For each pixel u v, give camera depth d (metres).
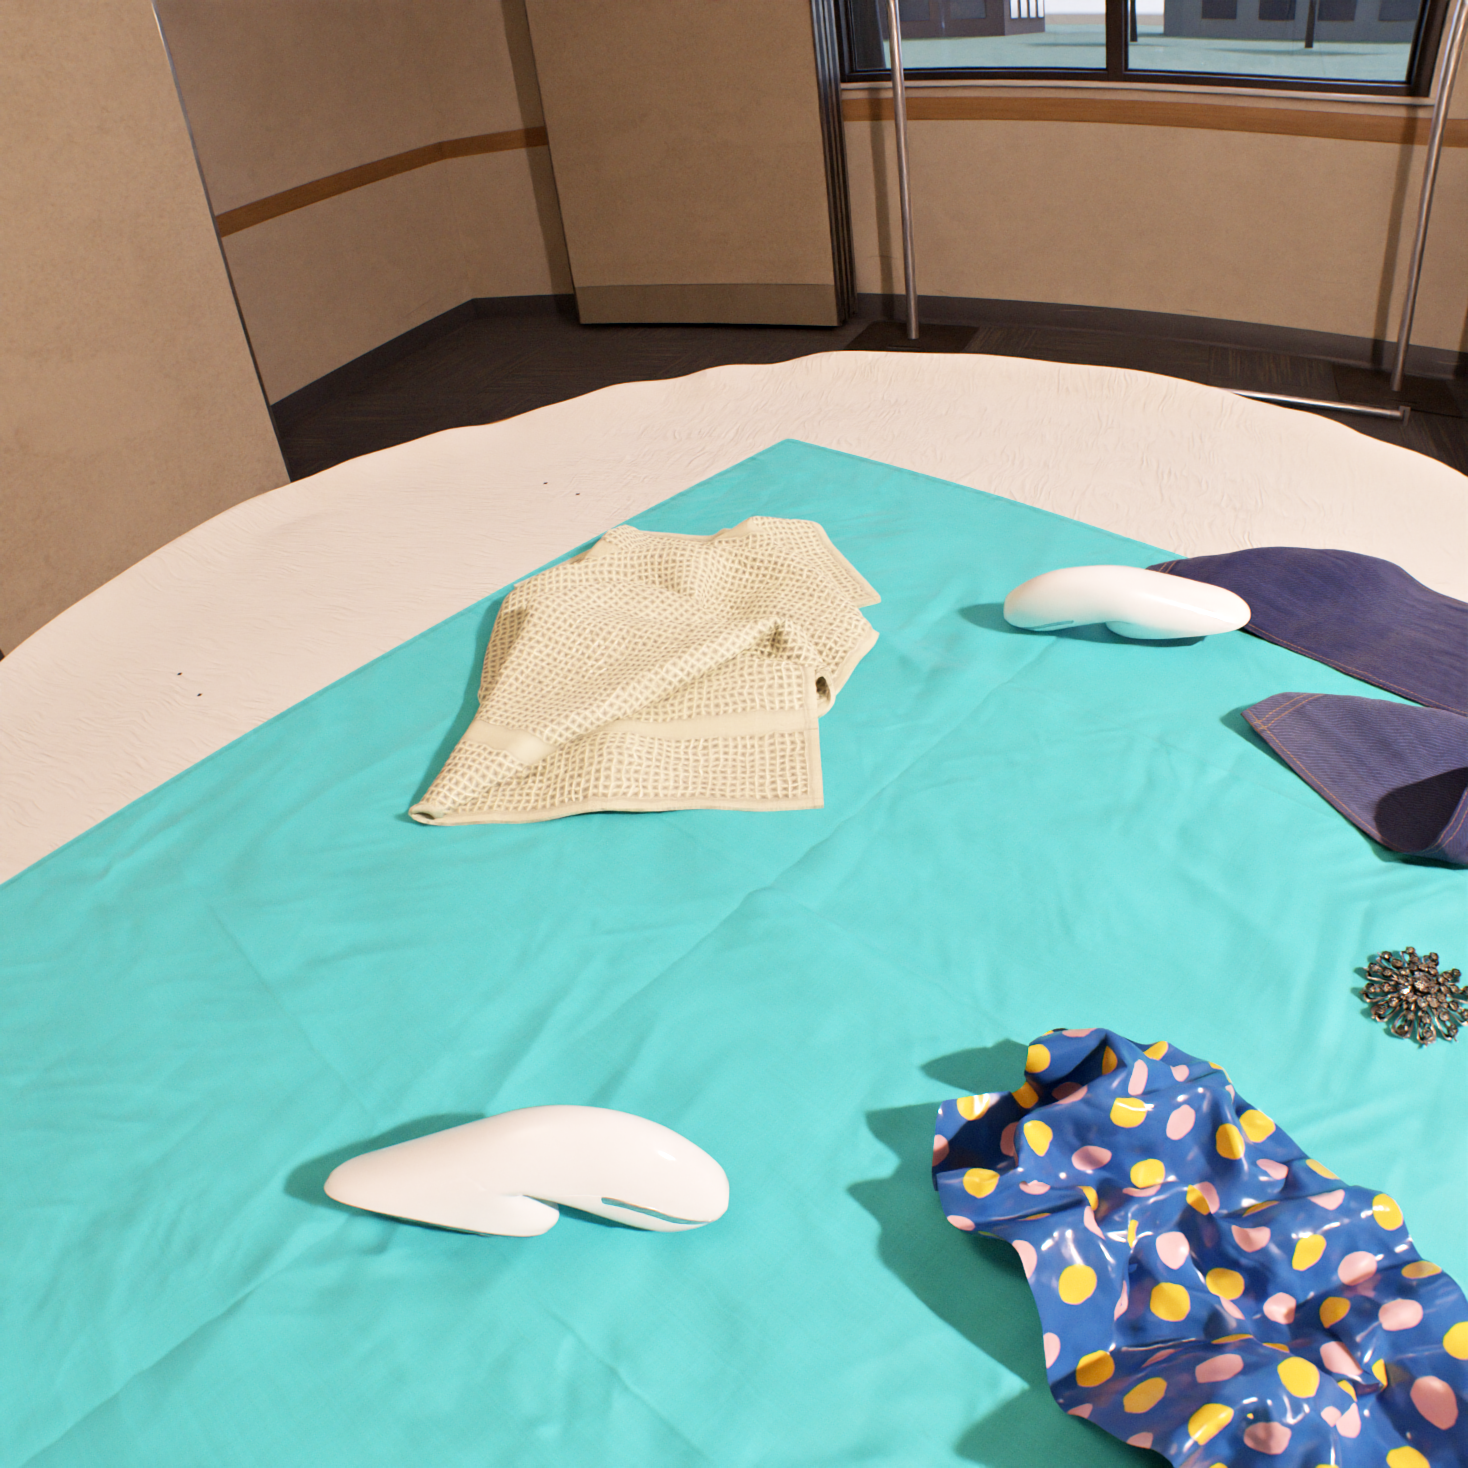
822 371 1.170
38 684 0.830
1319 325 3.122
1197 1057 0.432
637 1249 0.395
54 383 1.593
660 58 3.245
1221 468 0.899
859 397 1.115
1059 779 0.592
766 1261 0.385
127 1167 0.437
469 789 0.621
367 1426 0.337
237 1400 0.345
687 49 3.189
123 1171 0.435
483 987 0.517
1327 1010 0.438
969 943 0.505
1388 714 0.563
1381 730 0.560
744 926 0.529
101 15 1.469
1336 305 3.053
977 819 0.575
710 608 0.781
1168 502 0.854
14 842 0.654
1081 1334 0.327
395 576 0.897
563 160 3.642
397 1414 0.341
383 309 4.033
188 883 0.601
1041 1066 0.404
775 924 0.525
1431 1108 0.386
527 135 3.897
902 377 1.141
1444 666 0.626
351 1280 0.389
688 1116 0.445
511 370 3.814
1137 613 0.656
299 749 0.702
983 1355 0.341
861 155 3.455
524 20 3.575
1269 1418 0.259
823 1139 0.428
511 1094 0.463
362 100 3.607
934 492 0.905
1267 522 0.811
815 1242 0.390
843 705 0.672
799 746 0.636
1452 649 0.640
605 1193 0.378
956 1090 0.439
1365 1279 0.321
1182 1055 0.429
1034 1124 0.378
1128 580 0.654
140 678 0.816
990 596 0.758
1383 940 0.464
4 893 0.609
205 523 1.020
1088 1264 0.334
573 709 0.648
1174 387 1.031
